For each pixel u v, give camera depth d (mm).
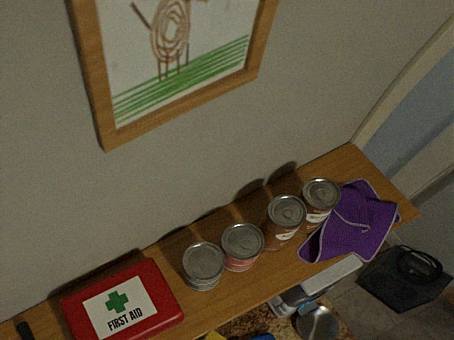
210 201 825
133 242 816
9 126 413
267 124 663
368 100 766
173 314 745
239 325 1335
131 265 793
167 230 848
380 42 616
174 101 490
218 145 647
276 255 829
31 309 850
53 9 327
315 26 505
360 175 868
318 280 1045
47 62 369
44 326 834
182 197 747
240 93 552
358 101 749
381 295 2155
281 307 1242
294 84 595
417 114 1796
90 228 679
